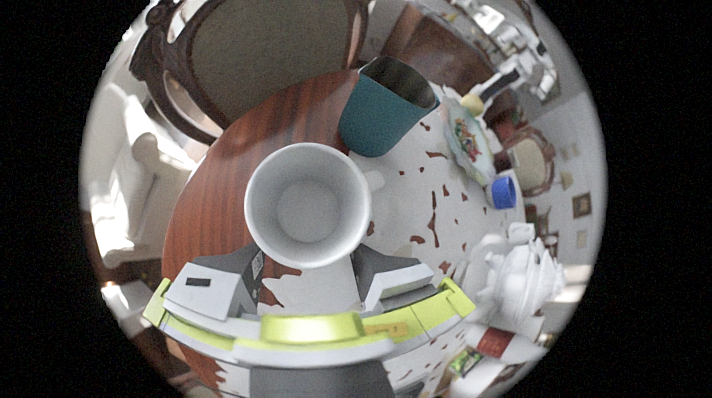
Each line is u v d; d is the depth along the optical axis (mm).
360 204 106
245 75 192
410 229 204
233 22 102
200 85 141
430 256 202
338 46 295
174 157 504
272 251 76
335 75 245
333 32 247
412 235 202
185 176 638
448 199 237
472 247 231
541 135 406
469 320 172
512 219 318
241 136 178
